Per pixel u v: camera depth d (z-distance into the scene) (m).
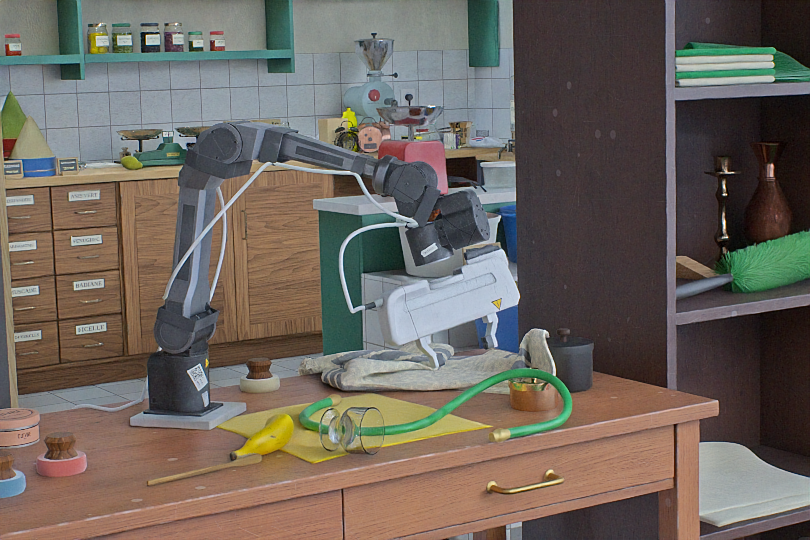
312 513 2.043
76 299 6.535
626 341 2.643
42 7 6.913
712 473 3.004
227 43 7.409
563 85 2.719
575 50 2.683
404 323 2.163
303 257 7.072
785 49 3.090
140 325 6.681
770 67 2.713
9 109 6.613
